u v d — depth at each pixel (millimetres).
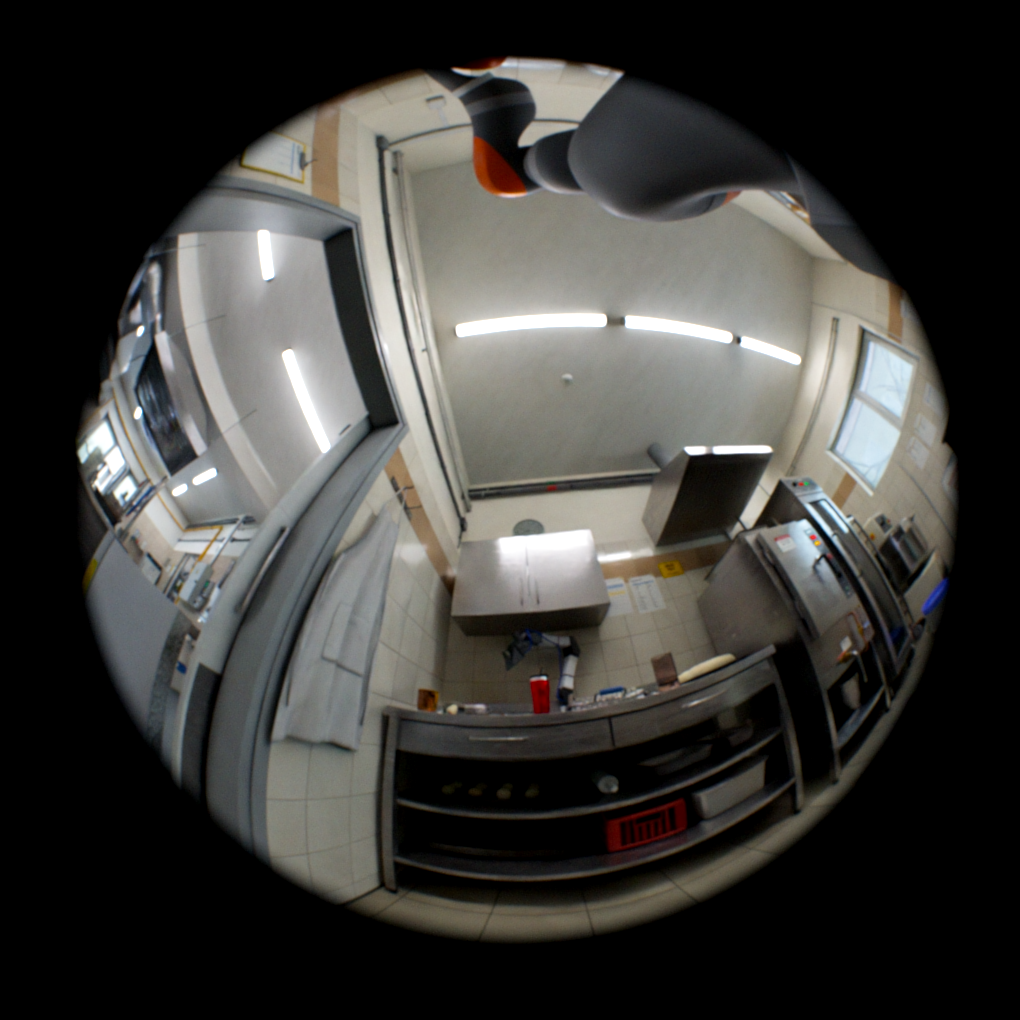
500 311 1701
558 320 1701
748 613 922
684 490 1521
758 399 2065
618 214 157
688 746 681
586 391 2167
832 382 1248
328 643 494
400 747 573
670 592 1592
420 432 1481
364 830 252
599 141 59
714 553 1759
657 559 1826
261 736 203
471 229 1226
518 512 2422
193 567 1946
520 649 1160
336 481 821
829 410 1415
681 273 1363
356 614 663
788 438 2229
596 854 266
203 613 1454
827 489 1631
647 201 110
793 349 1550
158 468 2001
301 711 333
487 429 2401
